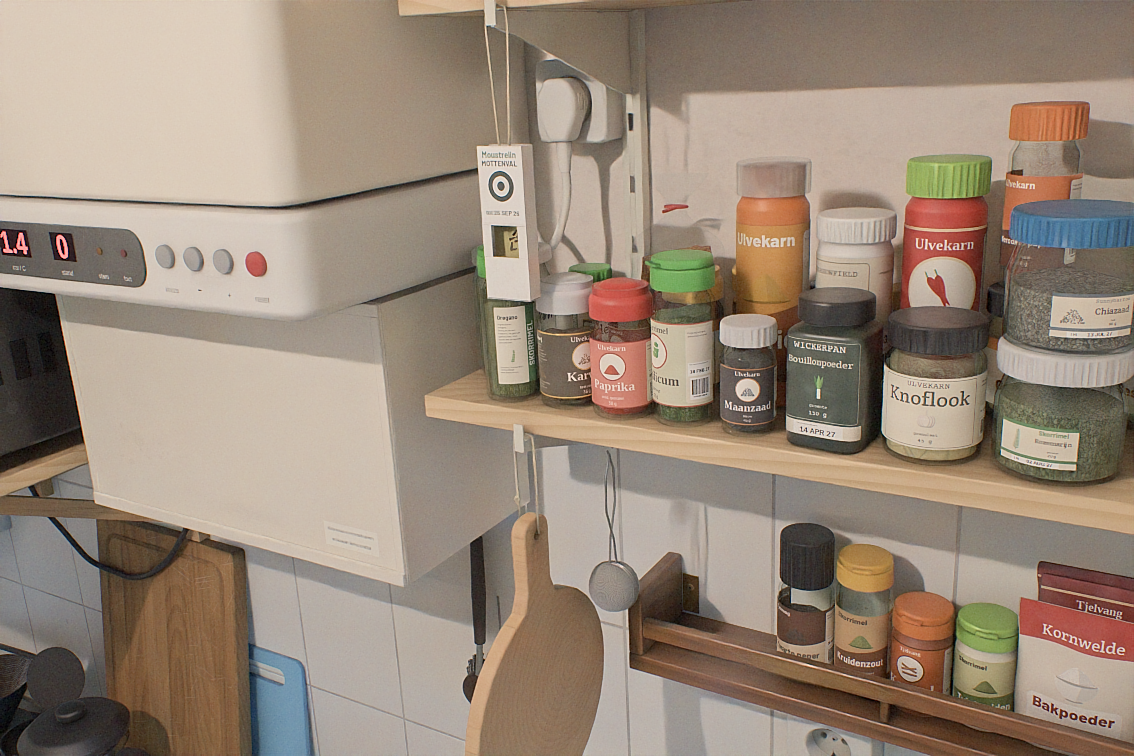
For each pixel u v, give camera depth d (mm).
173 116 708
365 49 727
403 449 840
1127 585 760
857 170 780
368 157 742
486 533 1073
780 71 789
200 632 1332
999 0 701
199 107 693
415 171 788
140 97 720
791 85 788
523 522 774
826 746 908
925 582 842
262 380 888
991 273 752
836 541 872
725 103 819
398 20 753
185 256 739
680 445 702
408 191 787
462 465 913
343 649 1250
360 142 733
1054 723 740
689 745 1015
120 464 1031
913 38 735
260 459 918
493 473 957
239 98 672
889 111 757
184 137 708
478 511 942
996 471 615
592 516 999
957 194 649
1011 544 797
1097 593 767
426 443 865
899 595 815
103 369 1002
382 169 756
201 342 915
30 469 1056
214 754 1354
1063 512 584
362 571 884
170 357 944
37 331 1045
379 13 736
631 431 719
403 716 1228
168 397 962
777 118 801
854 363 631
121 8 704
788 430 670
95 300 978
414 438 851
